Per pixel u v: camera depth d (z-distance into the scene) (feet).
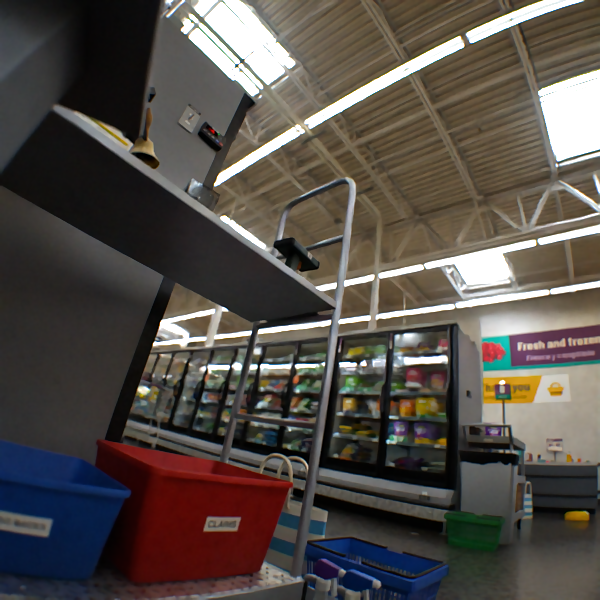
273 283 3.090
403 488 10.515
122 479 2.055
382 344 15.424
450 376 11.460
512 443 9.661
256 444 15.801
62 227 3.065
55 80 1.057
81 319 3.075
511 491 8.170
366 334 14.637
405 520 9.994
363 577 2.329
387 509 10.125
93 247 3.273
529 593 3.916
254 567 2.284
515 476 8.508
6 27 0.804
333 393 14.329
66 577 1.411
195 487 2.022
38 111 1.046
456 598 3.928
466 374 12.282
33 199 2.478
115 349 3.274
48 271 2.912
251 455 15.477
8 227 2.689
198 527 2.003
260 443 15.691
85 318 3.105
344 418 14.698
